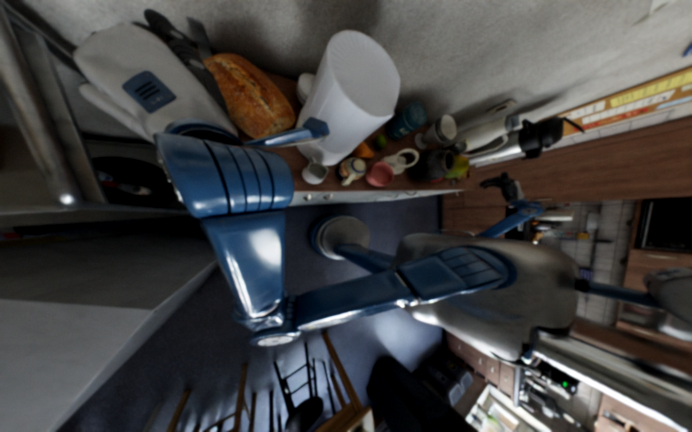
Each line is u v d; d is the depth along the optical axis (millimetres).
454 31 352
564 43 402
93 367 309
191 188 84
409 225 2061
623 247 1395
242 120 329
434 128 594
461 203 2029
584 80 543
